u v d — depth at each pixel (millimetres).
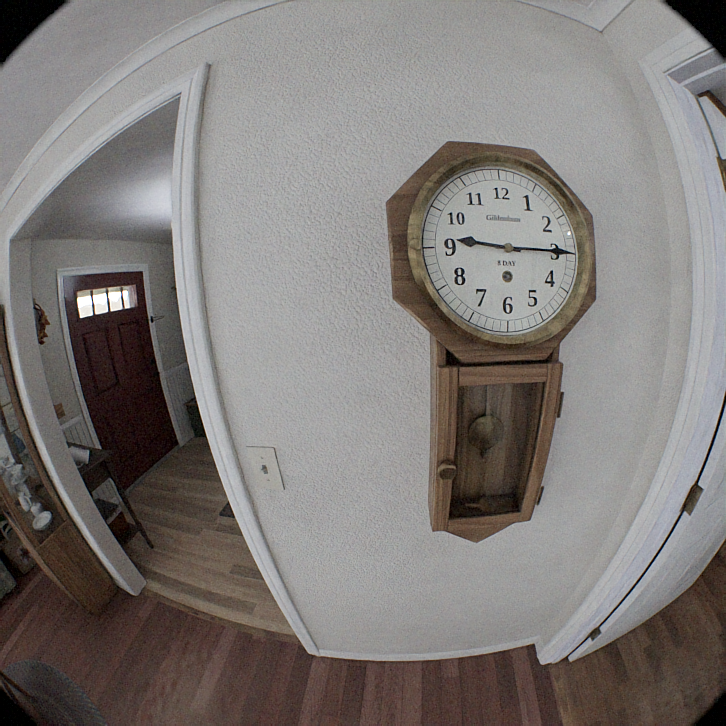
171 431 2858
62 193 492
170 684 617
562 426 524
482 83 335
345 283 485
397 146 402
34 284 1123
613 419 507
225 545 1647
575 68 270
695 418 342
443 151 322
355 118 389
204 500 2100
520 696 589
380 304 490
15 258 549
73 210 1017
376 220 448
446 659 881
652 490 452
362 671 866
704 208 224
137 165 939
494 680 713
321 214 452
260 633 1045
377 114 384
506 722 481
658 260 389
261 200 449
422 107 371
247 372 551
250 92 373
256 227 466
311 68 352
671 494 392
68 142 382
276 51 334
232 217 462
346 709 670
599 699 380
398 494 604
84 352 1715
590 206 388
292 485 624
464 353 407
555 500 581
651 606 572
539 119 345
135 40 211
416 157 406
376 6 273
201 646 898
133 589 1080
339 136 403
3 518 946
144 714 374
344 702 705
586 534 613
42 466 816
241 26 295
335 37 318
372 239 458
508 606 734
